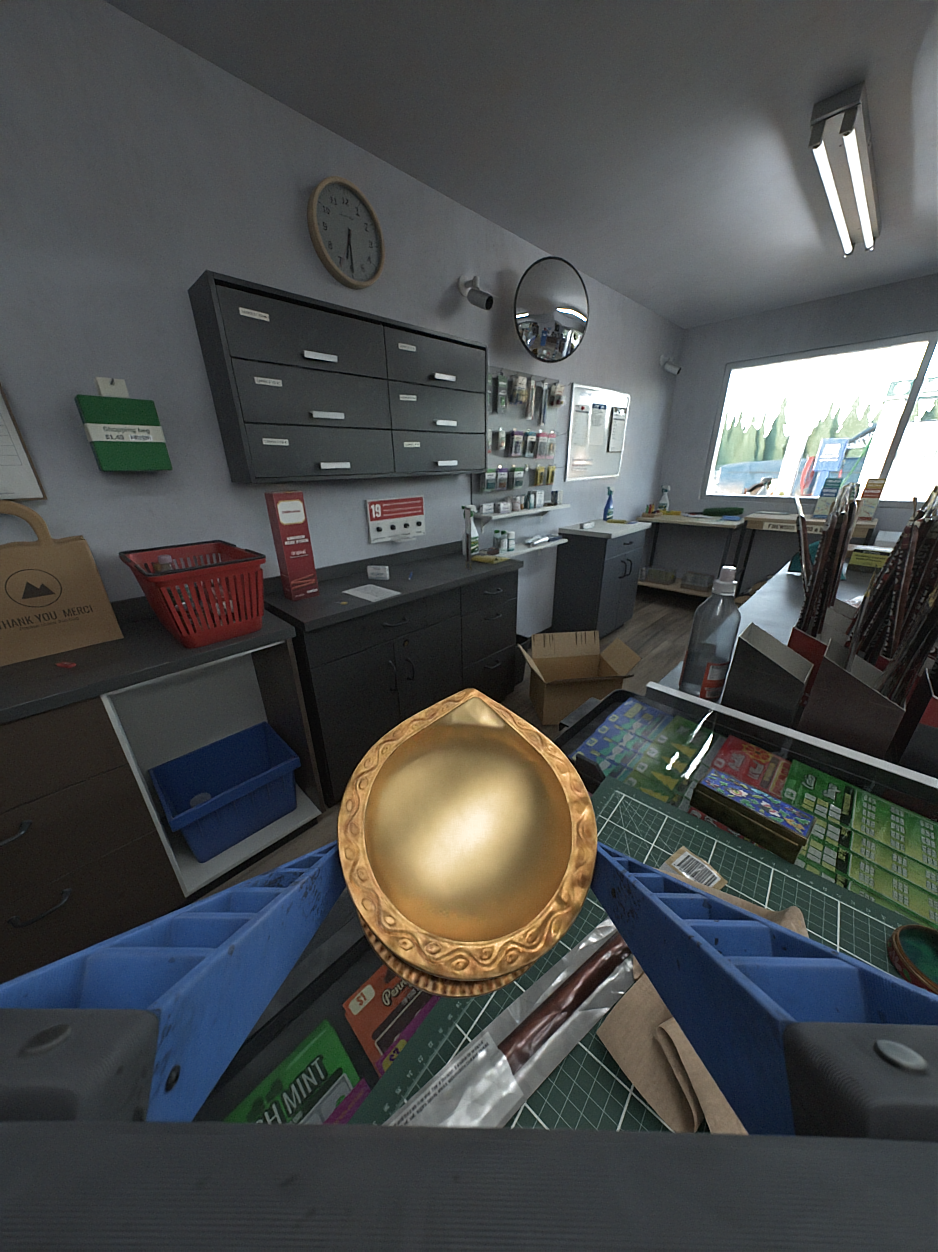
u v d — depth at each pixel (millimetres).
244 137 1270
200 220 1248
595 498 3352
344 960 376
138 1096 54
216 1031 71
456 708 168
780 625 1129
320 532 1770
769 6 1065
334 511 1790
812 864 457
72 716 991
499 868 144
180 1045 62
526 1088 263
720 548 3949
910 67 1244
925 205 1932
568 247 2219
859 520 3065
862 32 1137
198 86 1175
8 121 975
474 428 1977
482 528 2483
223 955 73
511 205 1847
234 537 1538
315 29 1095
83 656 1135
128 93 1089
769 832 423
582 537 2959
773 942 84
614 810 480
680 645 3235
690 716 708
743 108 1367
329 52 1155
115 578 1325
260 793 1486
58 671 1054
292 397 1375
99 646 1197
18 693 955
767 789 560
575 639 2482
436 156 1546
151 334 1236
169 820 1275
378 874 131
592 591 3027
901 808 534
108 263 1140
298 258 1450
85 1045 52
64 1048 52
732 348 3469
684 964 82
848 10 1081
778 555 3647
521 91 1284
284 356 1327
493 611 2105
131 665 1079
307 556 1549
